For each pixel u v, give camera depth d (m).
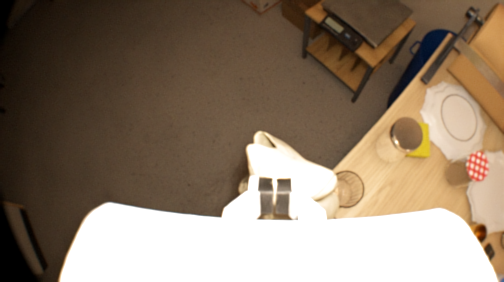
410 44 1.437
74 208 1.288
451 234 0.099
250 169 0.209
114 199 1.328
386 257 0.094
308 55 1.653
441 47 0.661
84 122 1.509
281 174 0.167
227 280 0.084
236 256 0.095
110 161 1.413
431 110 0.574
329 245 0.102
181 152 1.438
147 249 0.091
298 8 1.517
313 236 0.107
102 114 1.528
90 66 1.679
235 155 1.432
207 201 1.342
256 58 1.649
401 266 0.088
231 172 1.399
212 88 1.578
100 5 1.940
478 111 0.572
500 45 0.390
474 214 0.477
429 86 0.614
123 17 1.846
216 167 1.408
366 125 1.485
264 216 0.212
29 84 1.660
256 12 1.764
